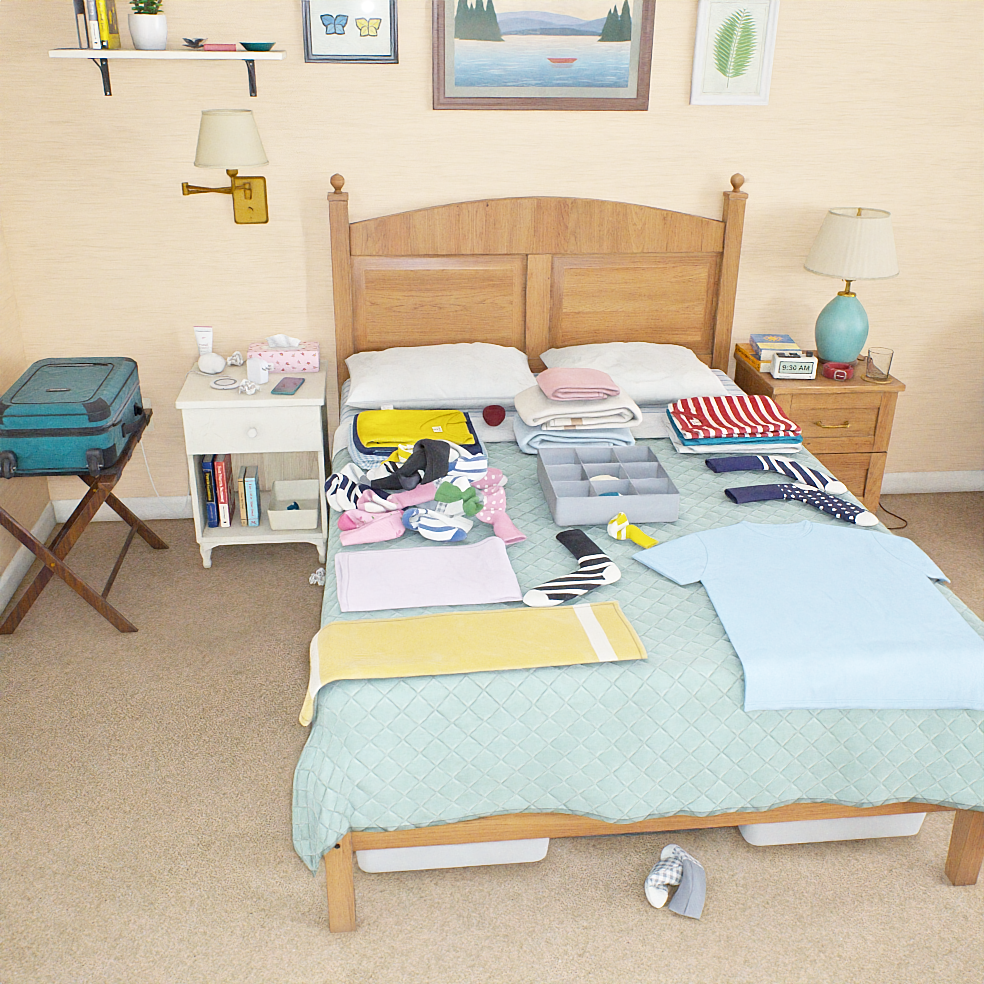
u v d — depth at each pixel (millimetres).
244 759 2608
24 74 3207
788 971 2048
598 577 2256
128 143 3318
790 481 2789
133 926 2128
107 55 3040
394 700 1906
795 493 2674
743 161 3548
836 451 3544
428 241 3469
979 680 2006
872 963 2067
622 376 3288
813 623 2110
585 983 2016
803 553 2386
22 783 2517
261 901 2192
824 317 3584
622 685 1951
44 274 3453
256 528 3513
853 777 2054
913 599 2202
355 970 2037
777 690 1967
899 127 3557
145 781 2529
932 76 3500
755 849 2347
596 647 2010
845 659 1991
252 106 3313
